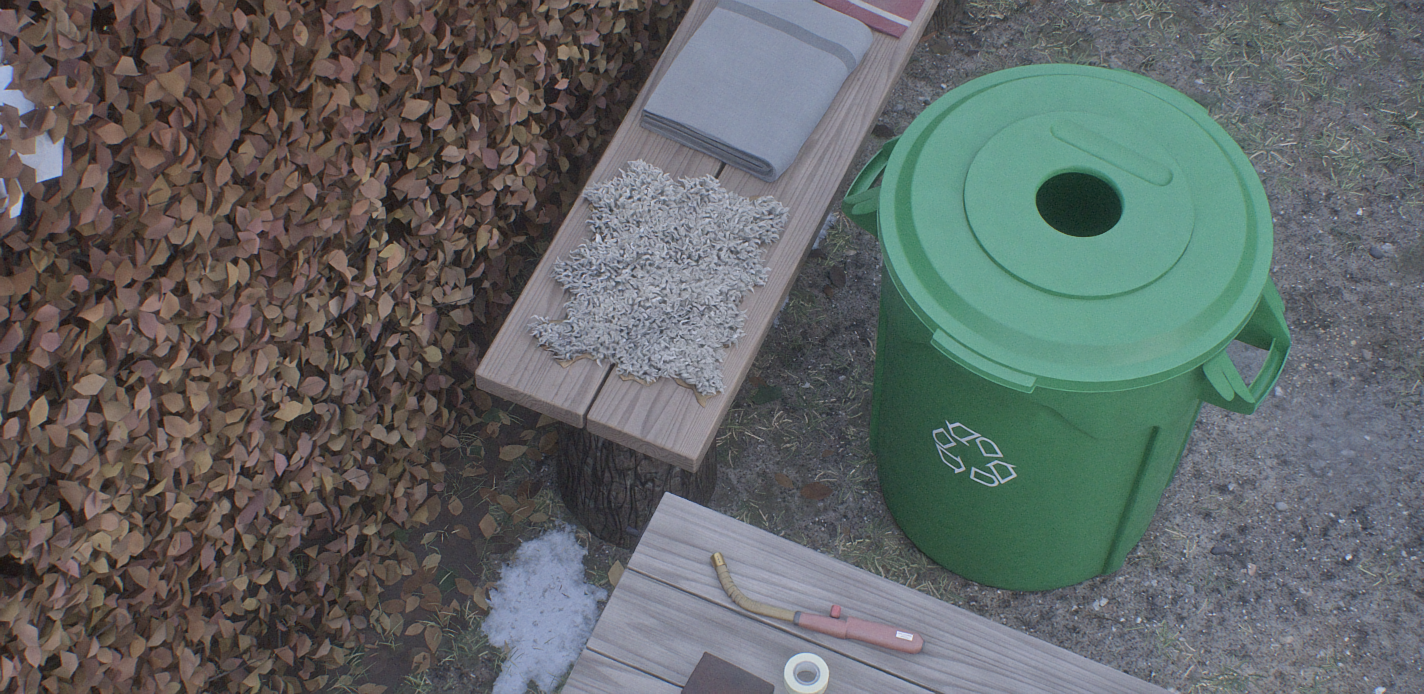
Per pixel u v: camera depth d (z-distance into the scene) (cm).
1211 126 390.6
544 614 421.2
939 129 385.4
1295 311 459.6
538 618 420.7
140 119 282.2
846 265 462.7
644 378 391.6
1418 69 491.8
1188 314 367.8
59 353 288.1
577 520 432.0
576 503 428.9
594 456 412.5
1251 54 492.8
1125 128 385.2
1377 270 465.1
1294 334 456.8
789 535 431.4
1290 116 484.6
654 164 416.5
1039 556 414.3
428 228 387.8
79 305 288.5
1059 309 367.7
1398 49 494.5
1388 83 489.7
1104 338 365.1
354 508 432.0
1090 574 424.5
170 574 347.3
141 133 280.5
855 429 443.4
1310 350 455.0
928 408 394.2
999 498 400.9
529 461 438.2
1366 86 489.1
